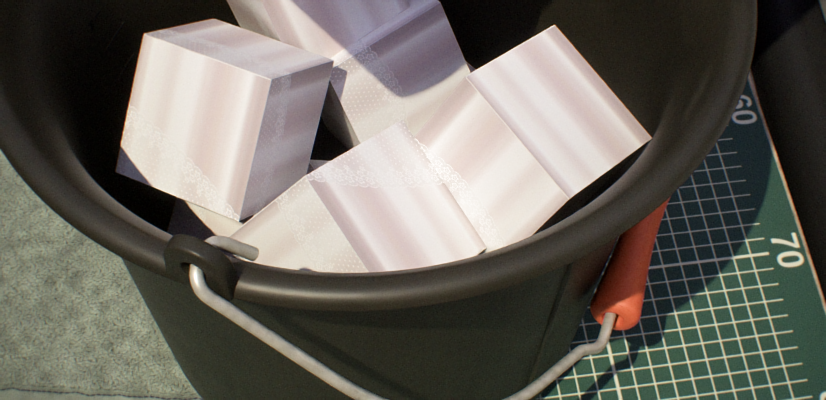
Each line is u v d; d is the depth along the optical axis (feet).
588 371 2.569
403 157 2.084
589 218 1.784
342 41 2.350
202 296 1.705
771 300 2.653
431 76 2.407
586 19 2.435
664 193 1.815
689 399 2.537
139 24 2.409
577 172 2.013
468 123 2.038
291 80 2.149
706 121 1.869
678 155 1.838
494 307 1.984
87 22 2.259
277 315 1.939
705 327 2.621
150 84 2.153
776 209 2.770
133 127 2.177
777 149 3.897
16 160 1.837
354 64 2.339
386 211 2.023
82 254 2.686
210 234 2.252
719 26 1.986
